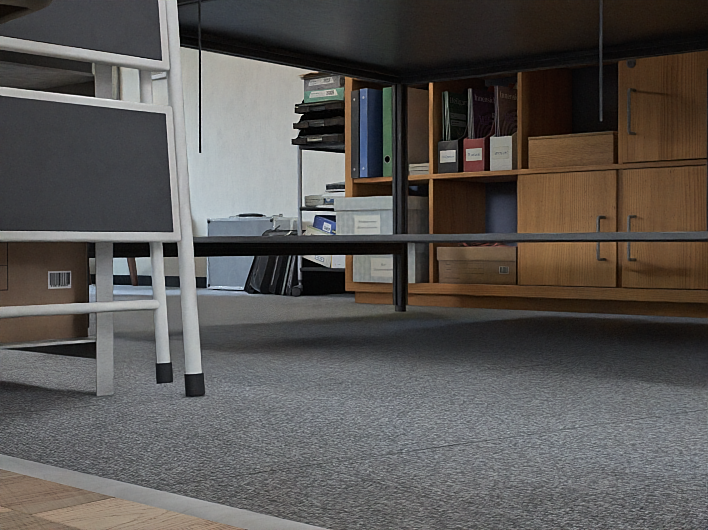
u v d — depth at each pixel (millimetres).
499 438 1212
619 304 3383
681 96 3215
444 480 996
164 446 1168
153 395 1567
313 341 2446
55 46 1426
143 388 1644
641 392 1588
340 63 3293
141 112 1518
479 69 3347
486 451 1136
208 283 5311
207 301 4218
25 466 1048
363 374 1817
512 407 1444
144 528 829
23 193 1371
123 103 1499
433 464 1069
